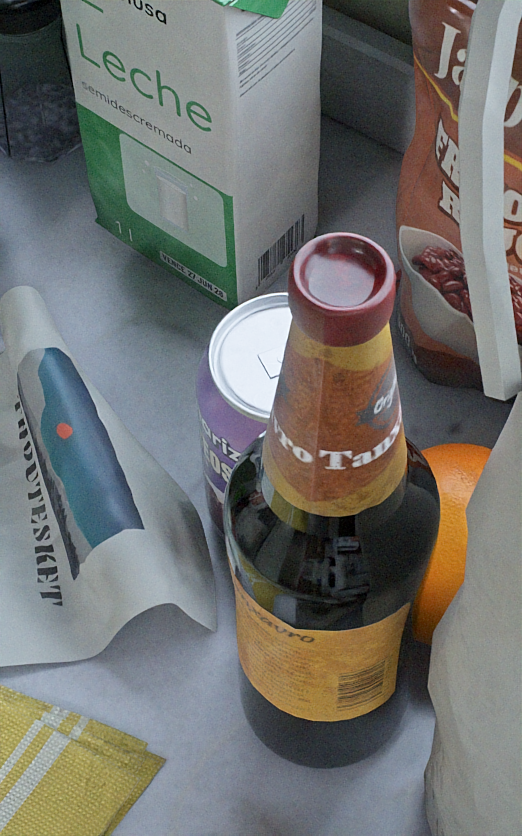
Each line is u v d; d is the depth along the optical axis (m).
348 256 0.420
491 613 0.427
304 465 0.462
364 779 0.629
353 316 0.407
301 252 0.416
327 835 0.618
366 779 0.629
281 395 0.452
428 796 0.601
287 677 0.558
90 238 0.769
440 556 0.603
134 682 0.652
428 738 0.637
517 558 0.405
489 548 0.417
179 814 0.623
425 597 0.608
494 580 0.420
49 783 0.622
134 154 0.699
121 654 0.659
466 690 0.458
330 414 0.441
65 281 0.756
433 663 0.491
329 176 0.785
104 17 0.636
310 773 0.631
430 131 0.625
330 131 0.800
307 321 0.413
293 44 0.636
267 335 0.602
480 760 0.479
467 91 0.322
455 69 0.586
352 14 0.767
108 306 0.748
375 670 0.555
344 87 0.777
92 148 0.721
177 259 0.741
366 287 0.415
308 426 0.448
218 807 0.624
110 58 0.655
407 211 0.648
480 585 0.428
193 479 0.700
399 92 0.755
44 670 0.656
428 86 0.610
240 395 0.589
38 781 0.623
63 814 0.616
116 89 0.670
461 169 0.331
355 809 0.623
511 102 0.570
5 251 0.766
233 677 0.652
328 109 0.797
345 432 0.447
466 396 0.718
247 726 0.641
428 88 0.611
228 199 0.673
